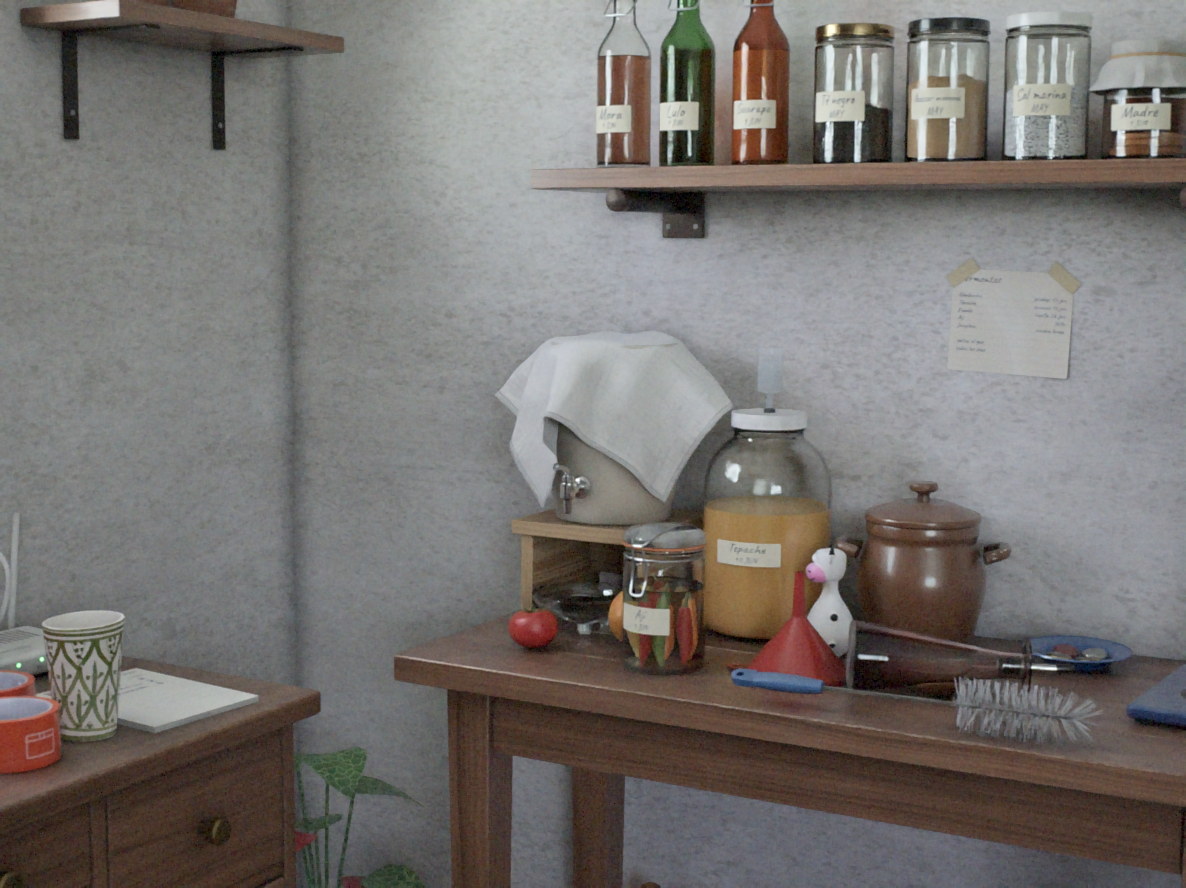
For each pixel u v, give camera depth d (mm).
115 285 2227
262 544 2526
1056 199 1969
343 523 2542
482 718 1960
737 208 2171
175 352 2335
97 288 2199
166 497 2338
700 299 2210
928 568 1920
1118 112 1788
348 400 2514
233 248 2427
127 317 2250
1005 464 2031
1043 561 2020
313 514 2569
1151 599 1961
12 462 2091
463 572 2442
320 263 2514
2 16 2031
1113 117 1794
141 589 2305
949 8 2008
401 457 2476
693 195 2191
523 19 2299
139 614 2305
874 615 1963
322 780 2614
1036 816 1652
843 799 1753
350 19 2442
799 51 2108
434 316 2422
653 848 2330
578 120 2273
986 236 2015
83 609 2212
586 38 2254
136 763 1625
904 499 1998
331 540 2557
